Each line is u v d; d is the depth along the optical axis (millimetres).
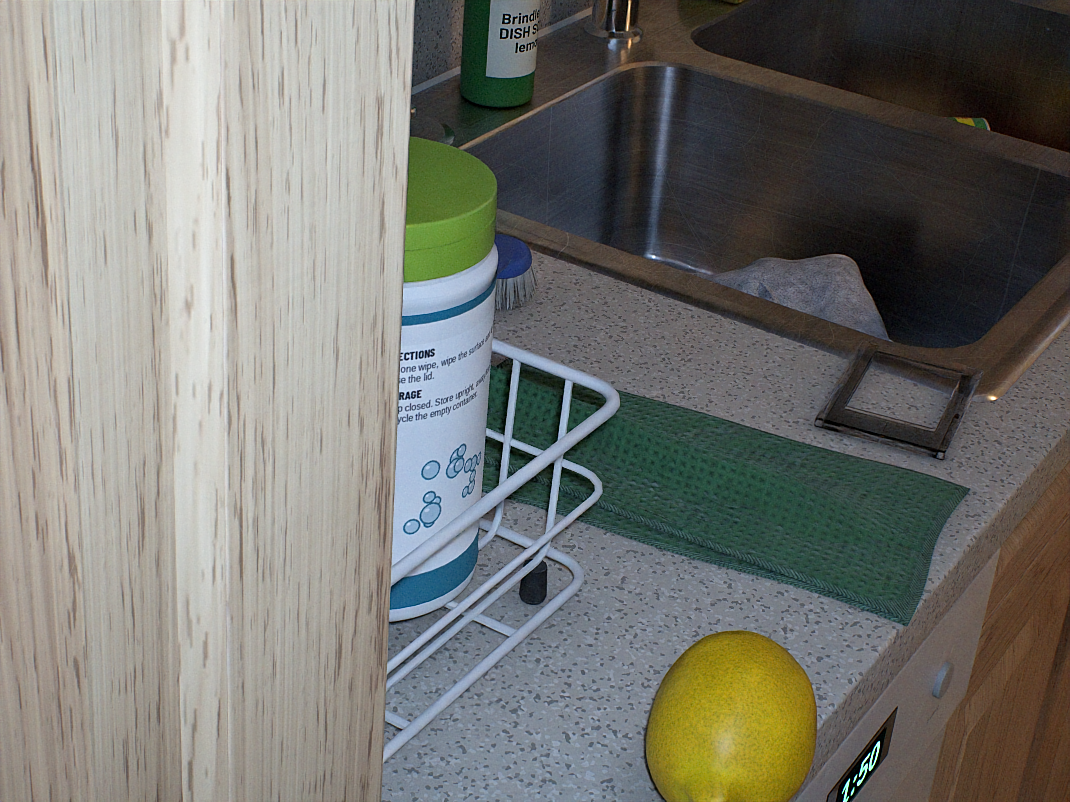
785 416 1125
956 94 1934
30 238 365
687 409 1120
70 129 366
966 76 1922
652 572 976
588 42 1667
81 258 381
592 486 1035
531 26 1489
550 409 1081
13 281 364
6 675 402
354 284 465
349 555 506
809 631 941
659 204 1691
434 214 792
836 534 1011
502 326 1198
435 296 801
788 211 1629
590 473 913
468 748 847
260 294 433
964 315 1572
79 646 421
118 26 373
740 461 1042
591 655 912
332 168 440
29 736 416
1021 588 1337
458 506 870
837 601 965
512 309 1219
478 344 835
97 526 415
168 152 400
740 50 1807
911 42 1942
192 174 404
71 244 377
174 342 423
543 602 946
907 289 1592
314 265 447
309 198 437
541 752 848
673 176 1677
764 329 1219
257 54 403
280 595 483
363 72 438
